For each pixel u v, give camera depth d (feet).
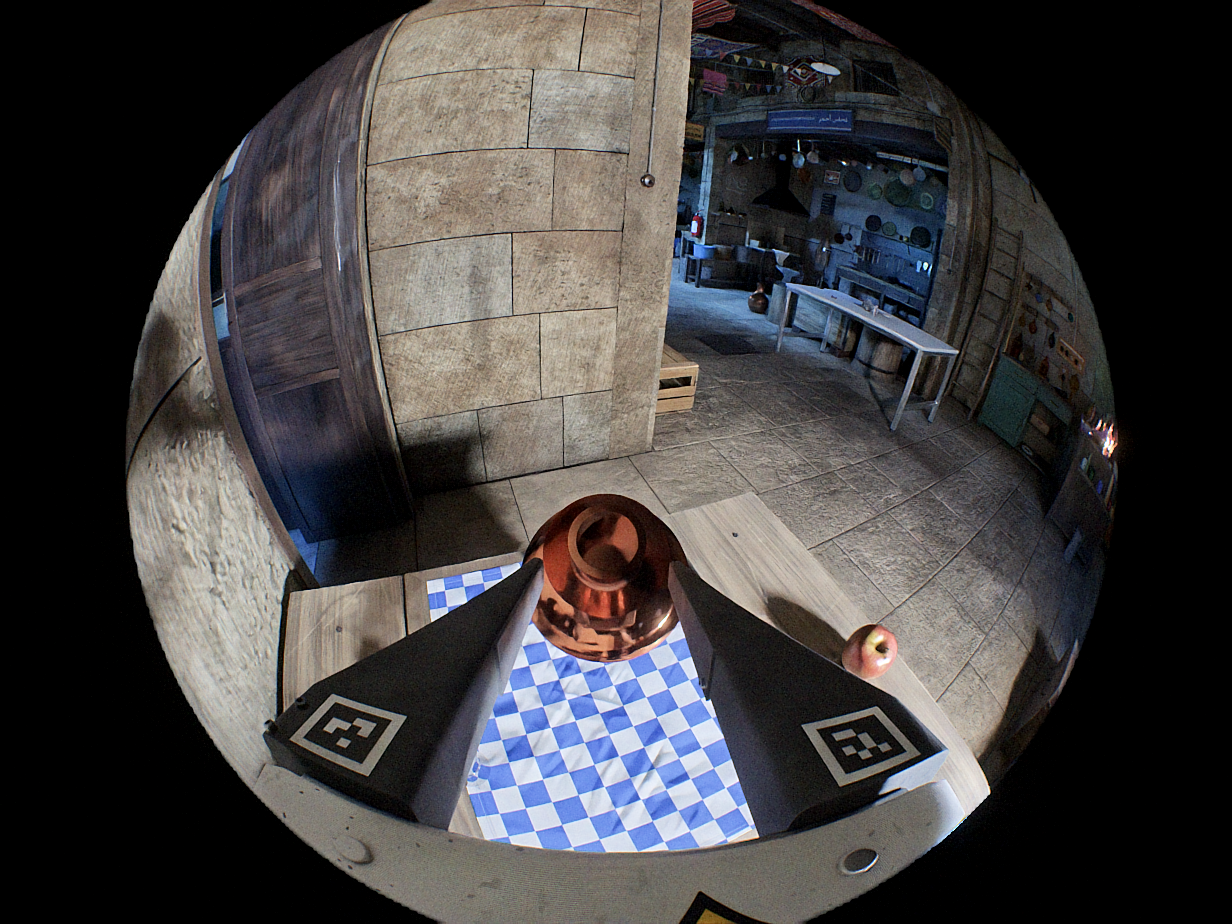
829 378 11.244
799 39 8.597
